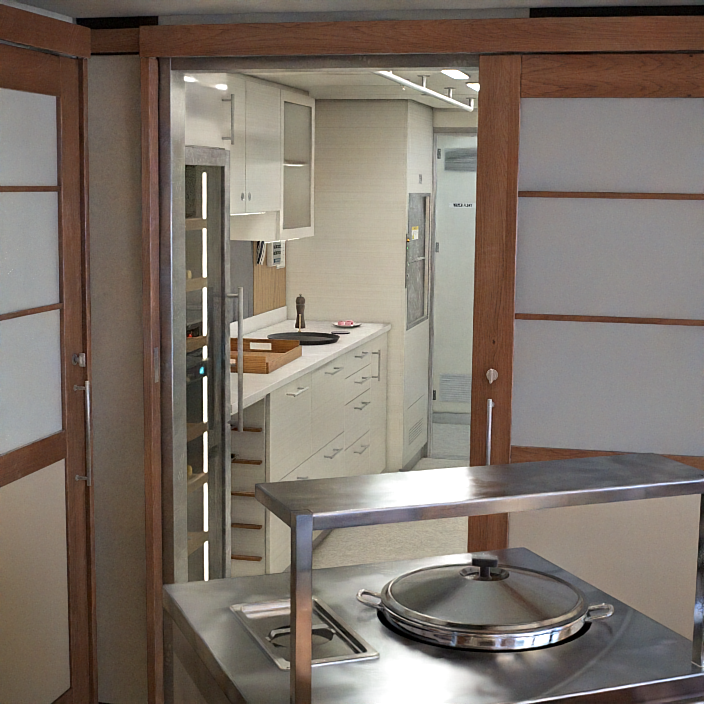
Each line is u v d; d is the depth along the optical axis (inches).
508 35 125.05
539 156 127.31
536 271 130.22
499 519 132.47
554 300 130.16
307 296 277.25
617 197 125.57
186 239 168.11
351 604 91.77
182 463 145.85
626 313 127.23
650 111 124.17
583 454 129.49
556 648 83.38
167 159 138.60
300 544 69.06
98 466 144.99
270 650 81.64
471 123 294.31
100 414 144.09
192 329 169.53
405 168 268.48
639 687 77.64
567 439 130.28
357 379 247.62
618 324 128.91
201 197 166.86
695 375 126.37
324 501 71.90
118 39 137.20
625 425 128.67
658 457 84.54
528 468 80.87
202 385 170.21
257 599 92.62
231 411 171.96
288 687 76.43
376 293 273.46
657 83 123.11
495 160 127.83
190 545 165.64
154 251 138.45
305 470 212.94
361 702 74.33
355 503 71.53
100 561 146.49
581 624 86.80
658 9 124.36
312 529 69.25
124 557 145.68
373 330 260.55
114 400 143.45
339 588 95.39
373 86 233.44
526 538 132.36
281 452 198.59
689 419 128.41
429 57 130.36
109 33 137.36
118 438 143.93
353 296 274.77
